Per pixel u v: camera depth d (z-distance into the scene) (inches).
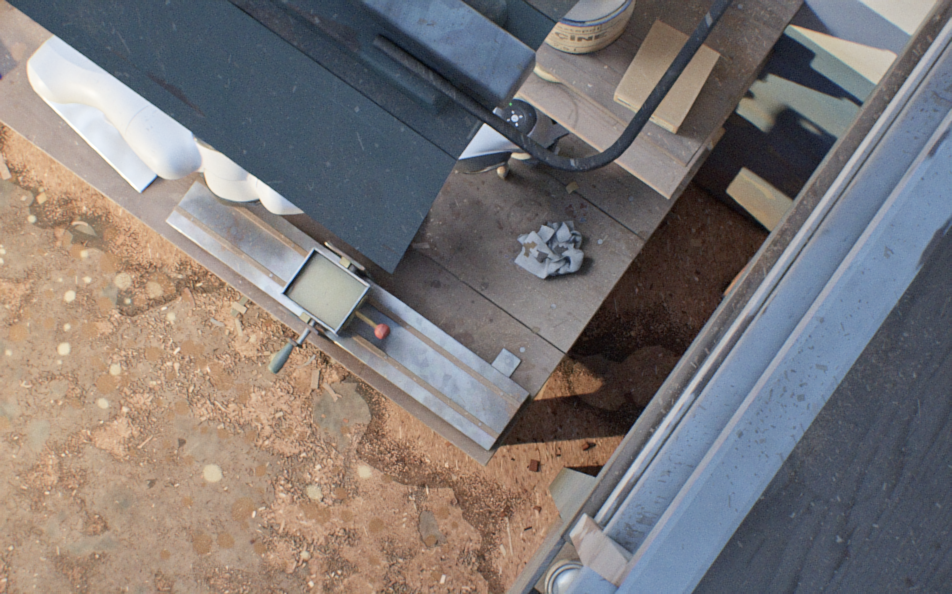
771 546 67.62
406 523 160.61
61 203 164.39
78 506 161.80
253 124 51.09
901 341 68.15
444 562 160.18
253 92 50.56
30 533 161.73
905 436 67.82
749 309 64.25
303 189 51.45
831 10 96.21
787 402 33.68
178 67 51.24
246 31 49.67
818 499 67.72
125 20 51.23
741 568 67.59
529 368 128.03
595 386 161.12
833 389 33.79
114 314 163.28
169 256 163.35
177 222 126.89
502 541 159.94
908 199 33.94
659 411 68.23
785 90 116.08
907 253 33.85
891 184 50.19
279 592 160.46
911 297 68.28
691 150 96.88
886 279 33.82
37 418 162.66
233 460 161.68
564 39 94.61
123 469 161.96
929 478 67.64
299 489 161.23
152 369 162.69
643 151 108.88
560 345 128.10
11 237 164.26
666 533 33.57
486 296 128.62
